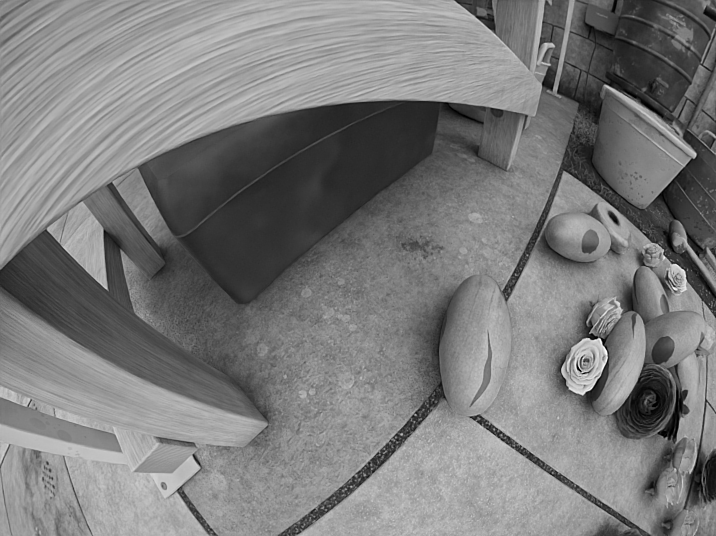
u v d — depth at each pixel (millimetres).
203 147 183
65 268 71
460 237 360
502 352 201
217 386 203
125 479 192
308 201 303
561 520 145
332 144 271
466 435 231
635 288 249
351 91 78
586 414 210
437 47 87
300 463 228
